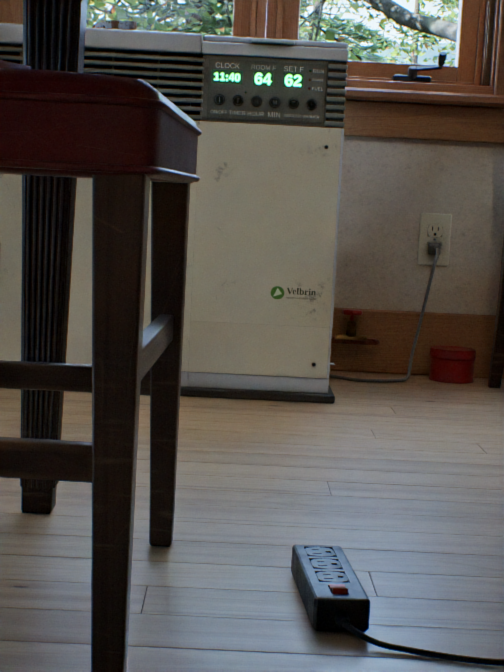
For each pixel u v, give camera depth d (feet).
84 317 7.845
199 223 7.789
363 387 8.647
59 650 3.475
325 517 5.068
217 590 4.067
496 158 9.296
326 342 7.880
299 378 7.910
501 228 9.353
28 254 4.754
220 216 7.785
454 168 9.300
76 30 4.659
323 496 5.425
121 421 3.070
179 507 5.106
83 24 4.758
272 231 7.799
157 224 4.364
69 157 2.986
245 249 7.810
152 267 4.388
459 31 9.615
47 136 2.983
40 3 4.633
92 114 2.971
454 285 9.396
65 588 4.007
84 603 3.872
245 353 7.882
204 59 7.682
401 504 5.355
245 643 3.600
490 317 9.363
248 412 7.417
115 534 3.103
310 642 3.636
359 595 3.751
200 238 7.799
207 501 5.232
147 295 7.834
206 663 3.434
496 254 9.374
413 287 9.394
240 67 7.686
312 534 4.801
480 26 9.549
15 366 4.460
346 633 3.727
